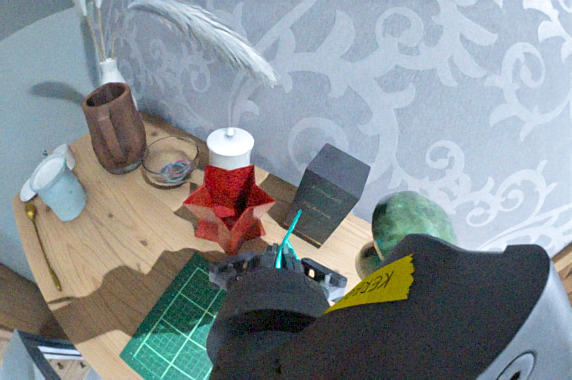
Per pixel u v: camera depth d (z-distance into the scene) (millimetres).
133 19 313
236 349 64
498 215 267
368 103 284
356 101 291
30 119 299
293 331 83
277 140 412
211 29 197
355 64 252
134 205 321
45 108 350
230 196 324
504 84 149
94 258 234
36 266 165
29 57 179
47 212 236
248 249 327
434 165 292
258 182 428
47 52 243
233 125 435
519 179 206
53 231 222
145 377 151
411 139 286
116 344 167
